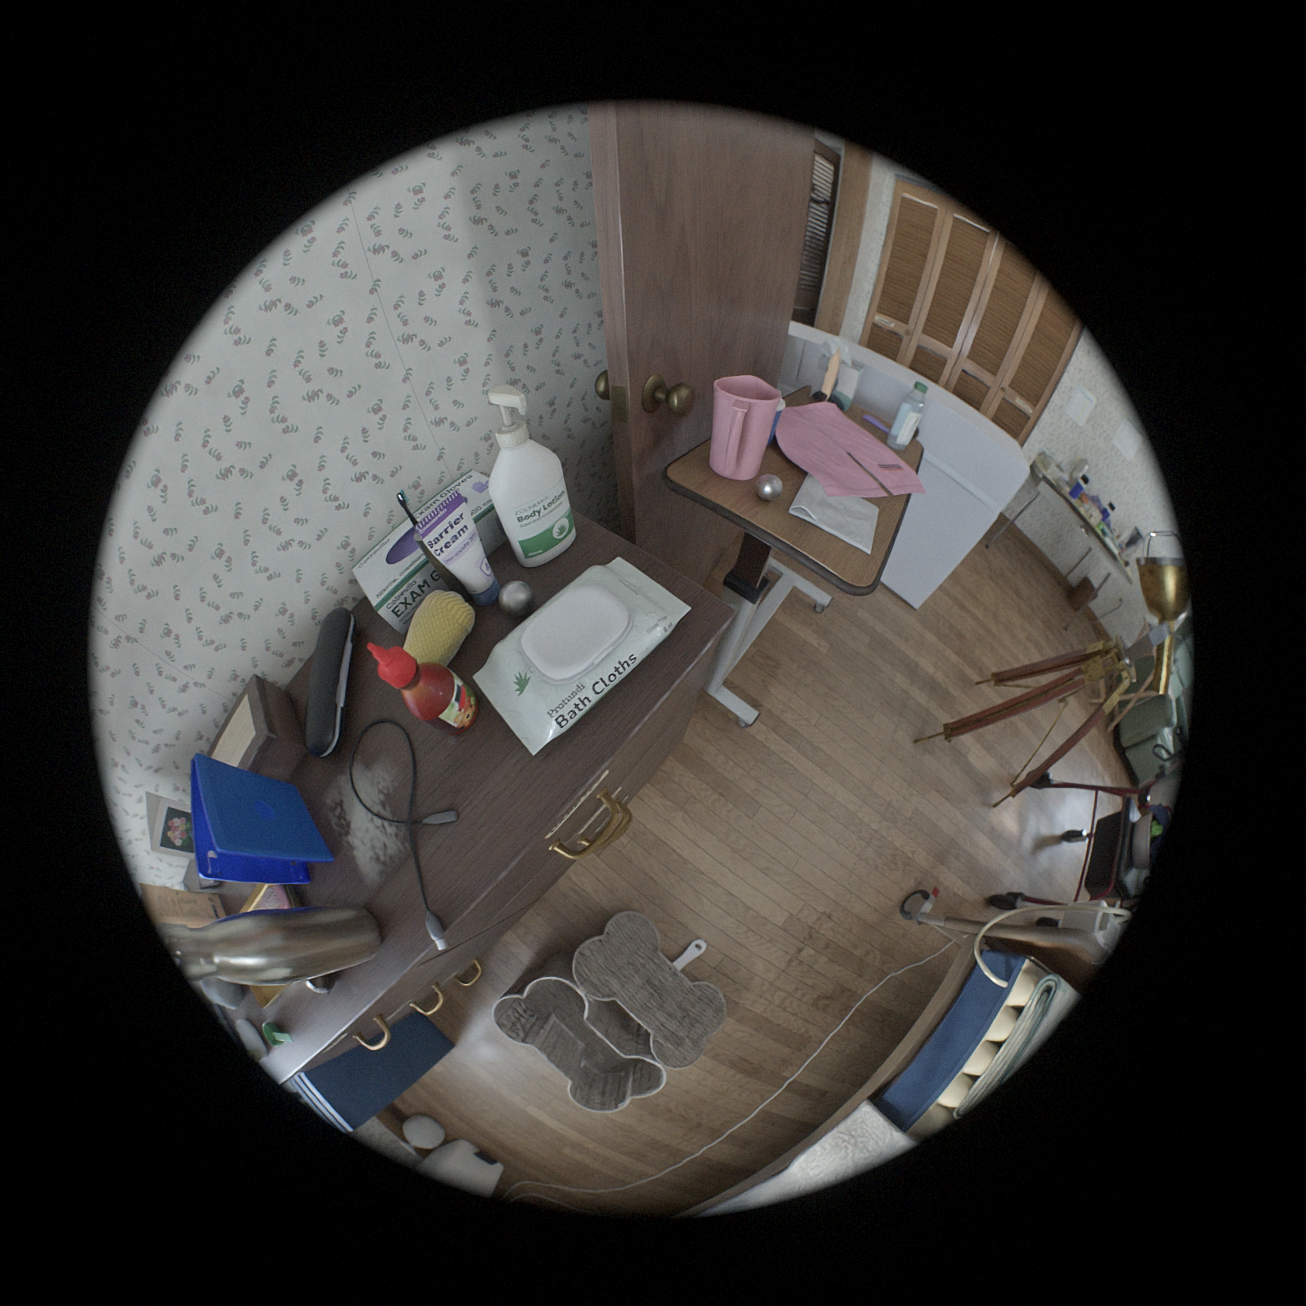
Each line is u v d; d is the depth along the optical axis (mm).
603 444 682
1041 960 261
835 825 984
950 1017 308
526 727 333
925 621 1325
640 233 205
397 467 379
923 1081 201
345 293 151
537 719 327
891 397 804
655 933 854
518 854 295
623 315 291
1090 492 881
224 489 177
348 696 370
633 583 403
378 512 396
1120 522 725
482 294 279
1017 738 1032
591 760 336
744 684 1221
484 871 286
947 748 1060
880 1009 639
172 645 174
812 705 1176
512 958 818
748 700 1194
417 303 229
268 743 266
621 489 562
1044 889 668
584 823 507
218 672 259
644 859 975
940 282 651
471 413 415
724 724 1159
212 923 70
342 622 372
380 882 270
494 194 152
